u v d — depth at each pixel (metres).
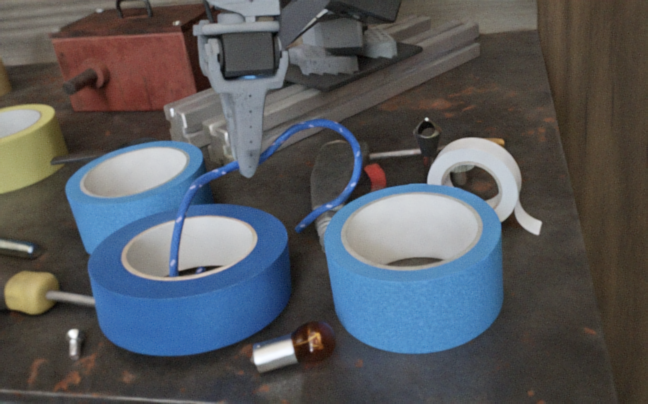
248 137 0.410
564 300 0.384
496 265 0.365
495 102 0.660
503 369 0.342
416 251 0.438
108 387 0.366
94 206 0.462
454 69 0.763
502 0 0.846
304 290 0.423
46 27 0.989
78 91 0.718
